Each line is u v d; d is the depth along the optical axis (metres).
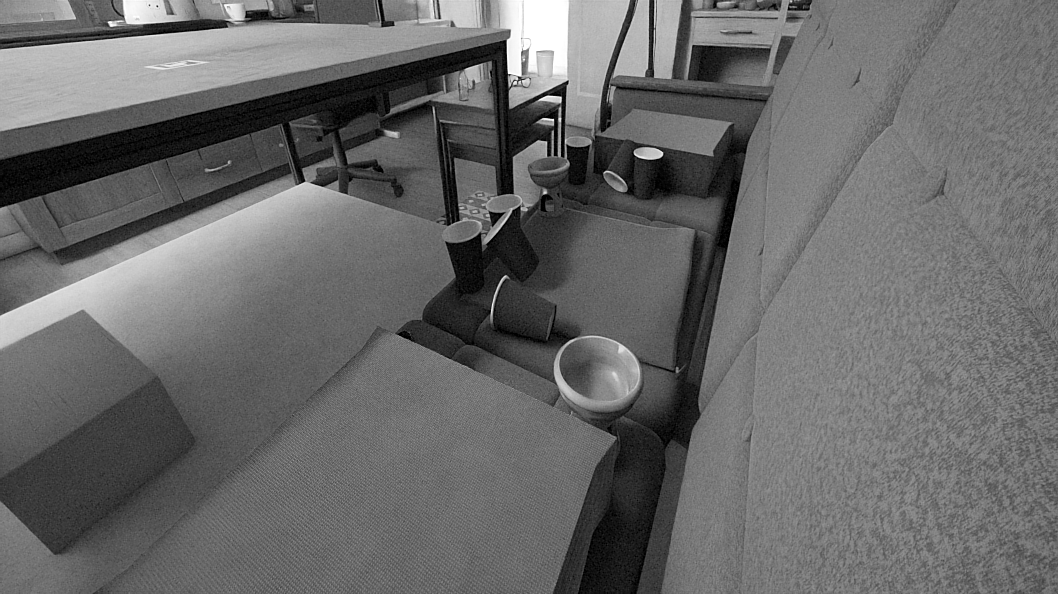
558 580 0.343
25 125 0.386
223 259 1.365
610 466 0.454
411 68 0.812
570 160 1.283
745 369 0.419
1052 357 0.126
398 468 0.426
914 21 0.336
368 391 0.508
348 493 0.406
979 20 0.236
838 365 0.237
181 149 0.502
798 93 0.779
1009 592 0.107
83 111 0.427
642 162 1.159
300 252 1.388
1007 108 0.182
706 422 0.477
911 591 0.134
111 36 1.156
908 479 0.154
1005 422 0.127
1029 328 0.137
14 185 0.391
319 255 1.369
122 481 0.713
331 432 0.462
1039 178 0.150
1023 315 0.141
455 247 0.803
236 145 2.347
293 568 0.354
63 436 0.634
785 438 0.266
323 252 1.384
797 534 0.210
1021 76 0.182
